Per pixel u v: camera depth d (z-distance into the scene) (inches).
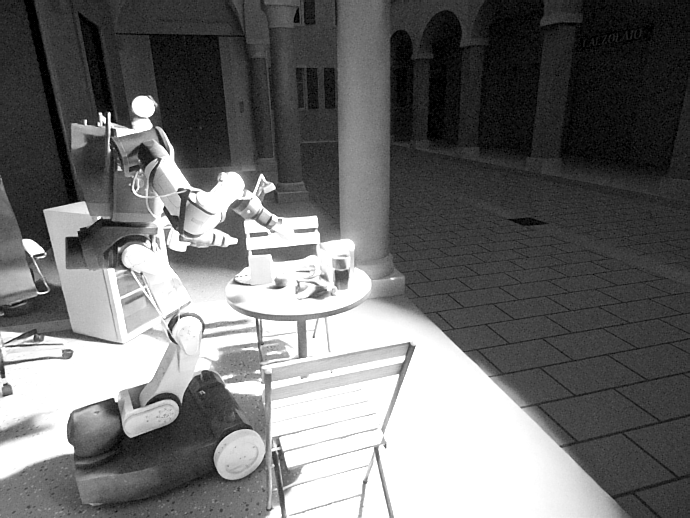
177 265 169.88
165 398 69.67
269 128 416.89
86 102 262.75
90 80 270.50
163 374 69.49
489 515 63.73
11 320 127.28
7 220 91.17
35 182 189.50
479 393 90.75
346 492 68.05
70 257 57.93
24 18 196.38
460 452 75.42
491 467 72.16
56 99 212.51
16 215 169.16
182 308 67.76
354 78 118.74
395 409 86.49
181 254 182.83
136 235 64.32
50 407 89.19
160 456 66.79
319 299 66.57
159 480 65.95
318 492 68.16
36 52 204.89
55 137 217.18
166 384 69.83
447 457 74.41
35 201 187.12
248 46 391.77
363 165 125.48
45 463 74.92
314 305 64.57
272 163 425.55
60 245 109.14
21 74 186.70
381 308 129.98
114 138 50.41
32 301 132.21
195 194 50.32
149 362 104.48
